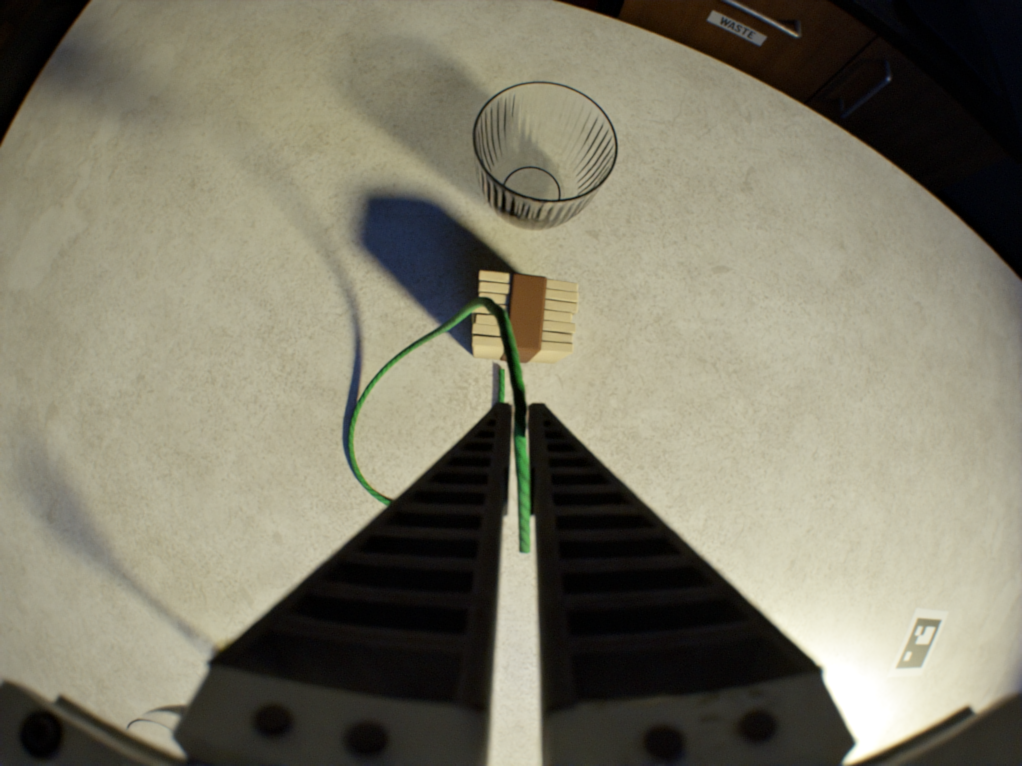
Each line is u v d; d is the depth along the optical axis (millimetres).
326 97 352
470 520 90
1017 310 398
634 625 64
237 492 329
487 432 133
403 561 74
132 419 326
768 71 697
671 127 369
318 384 339
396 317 345
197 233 338
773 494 356
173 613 318
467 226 352
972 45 462
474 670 52
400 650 55
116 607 312
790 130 380
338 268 344
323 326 341
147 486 323
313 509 333
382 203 349
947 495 371
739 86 379
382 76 356
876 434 367
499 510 91
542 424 138
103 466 321
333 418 338
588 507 92
